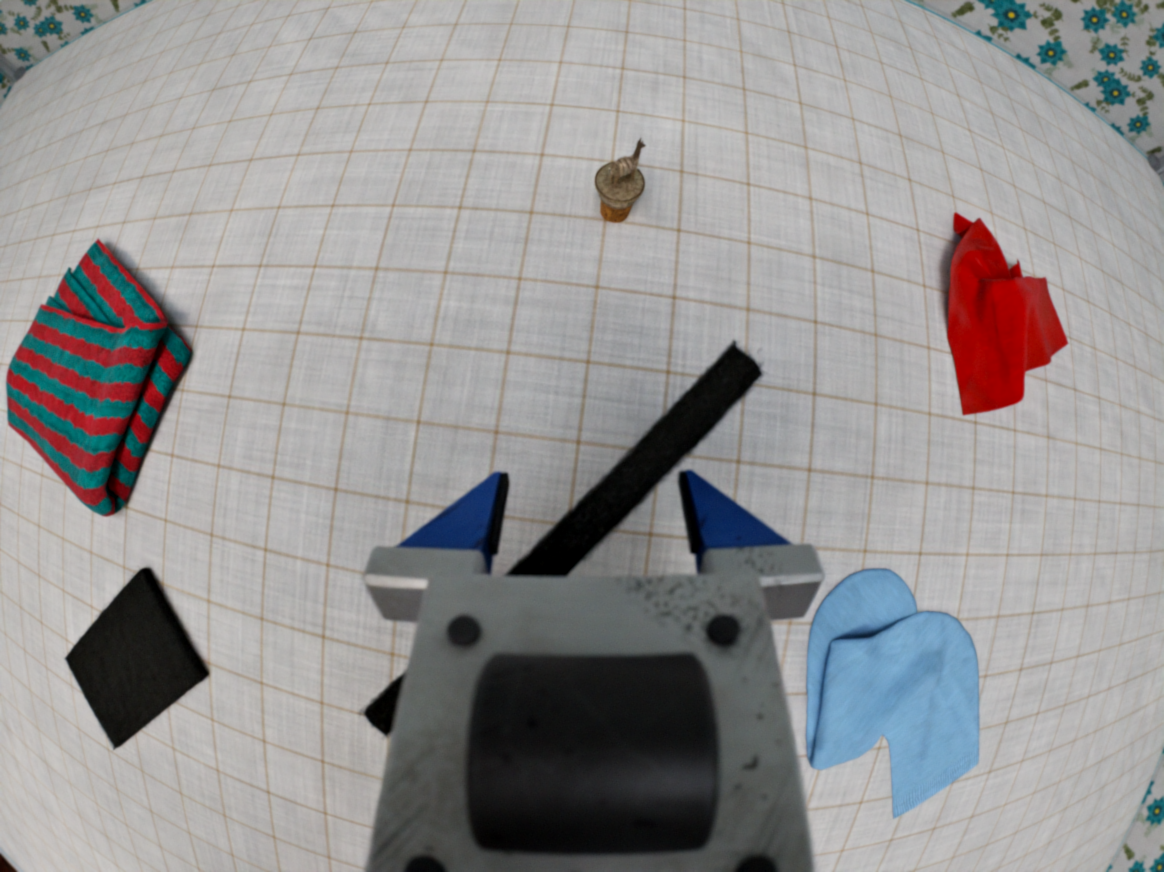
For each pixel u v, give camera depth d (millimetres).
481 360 300
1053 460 289
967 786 258
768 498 289
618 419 295
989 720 266
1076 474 288
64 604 279
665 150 317
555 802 56
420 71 328
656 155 316
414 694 79
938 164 319
